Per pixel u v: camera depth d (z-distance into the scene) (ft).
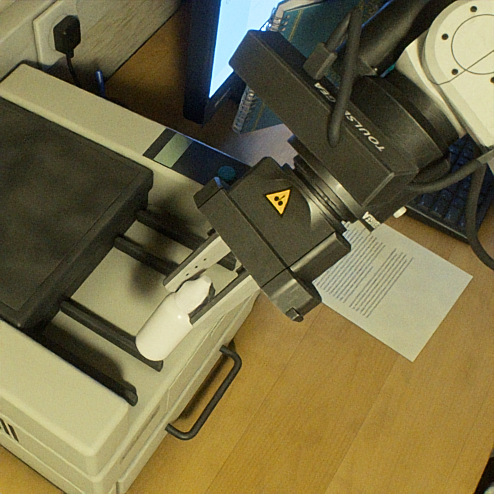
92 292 2.367
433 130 1.334
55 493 2.516
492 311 2.748
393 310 2.793
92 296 2.358
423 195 3.007
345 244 1.484
